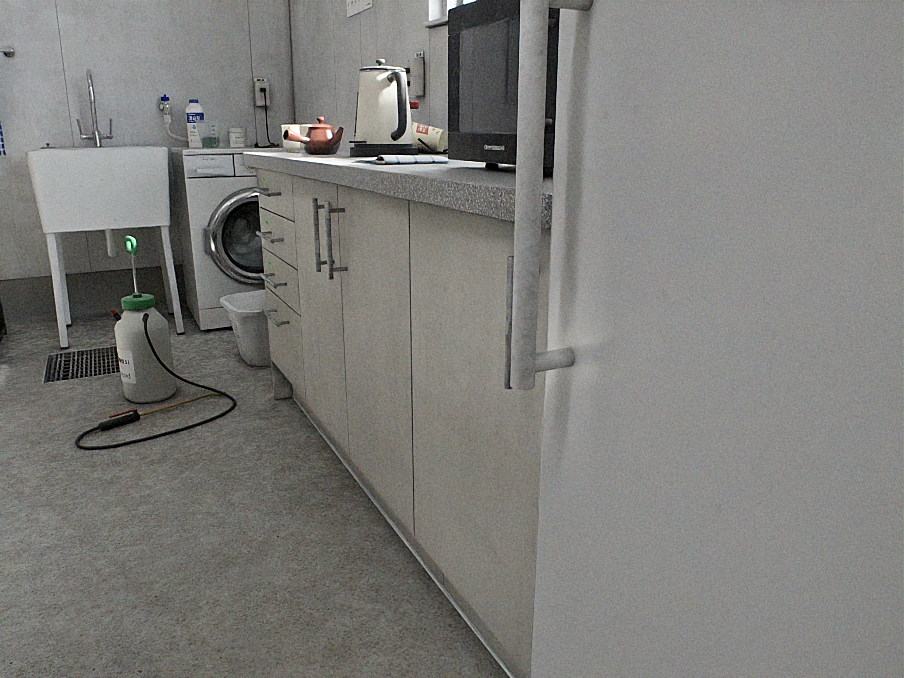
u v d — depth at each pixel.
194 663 1.249
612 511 0.609
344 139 3.156
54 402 2.463
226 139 3.728
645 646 0.591
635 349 0.554
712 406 0.488
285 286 2.107
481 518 1.094
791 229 0.412
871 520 0.388
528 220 0.567
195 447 2.119
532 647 0.777
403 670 1.239
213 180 3.156
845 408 0.395
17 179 3.323
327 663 1.254
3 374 2.746
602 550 0.630
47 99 3.292
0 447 2.103
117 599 1.419
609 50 0.533
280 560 1.561
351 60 2.942
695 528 0.519
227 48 3.607
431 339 1.176
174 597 1.429
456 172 1.115
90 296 3.613
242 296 3.017
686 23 0.461
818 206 0.393
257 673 1.228
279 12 3.677
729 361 0.469
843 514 0.404
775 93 0.408
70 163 2.858
